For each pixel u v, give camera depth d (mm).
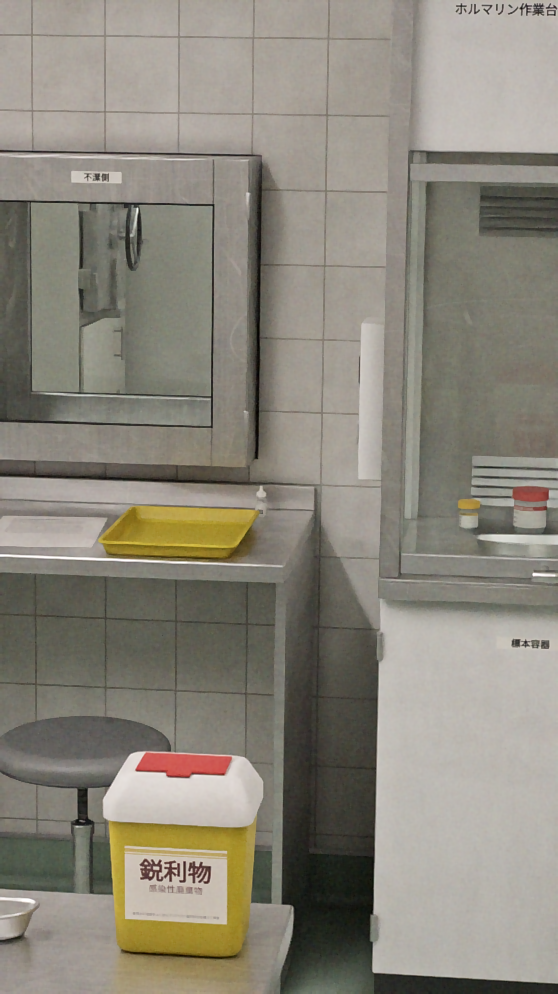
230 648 4706
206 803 2208
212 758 2273
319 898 4773
